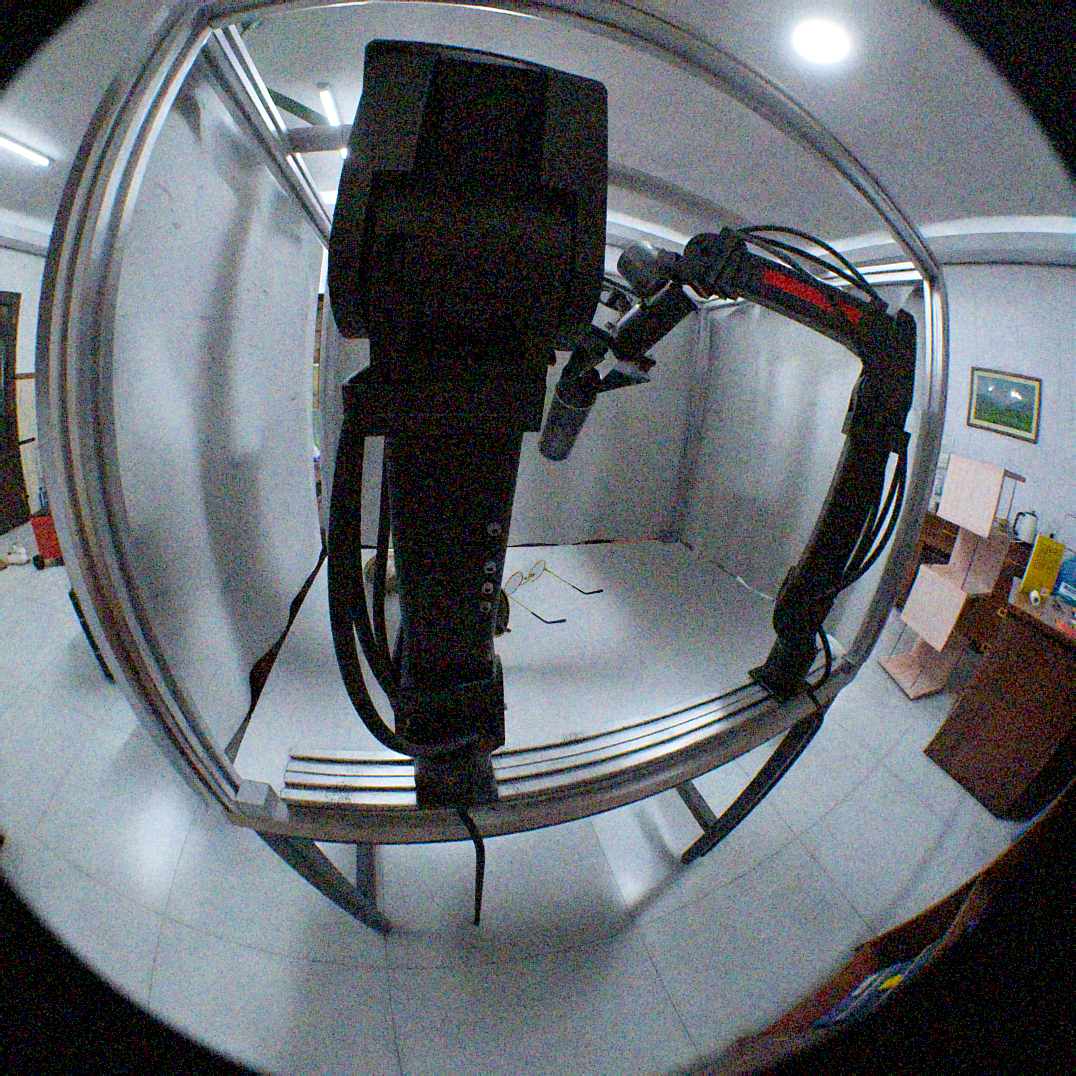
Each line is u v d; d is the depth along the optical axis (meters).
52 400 0.086
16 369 1.252
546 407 0.780
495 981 0.289
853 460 0.267
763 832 0.604
